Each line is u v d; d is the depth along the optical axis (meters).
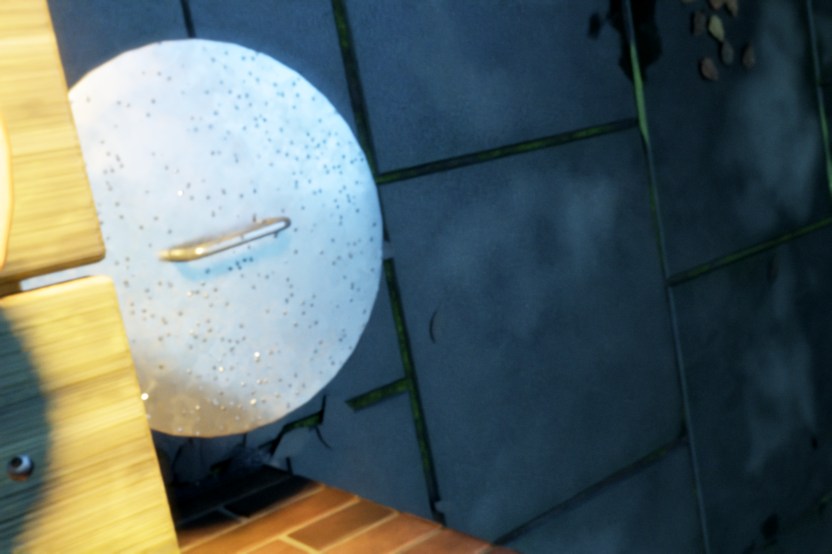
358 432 1.320
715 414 1.825
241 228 0.759
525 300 1.513
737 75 1.857
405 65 1.363
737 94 1.858
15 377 0.267
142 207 0.709
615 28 1.637
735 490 1.867
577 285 1.586
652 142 1.701
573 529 1.587
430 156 1.392
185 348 0.732
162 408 0.723
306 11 1.262
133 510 0.288
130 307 0.705
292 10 1.249
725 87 1.833
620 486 1.658
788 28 1.965
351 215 0.826
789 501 1.986
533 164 1.521
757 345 1.908
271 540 0.982
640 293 1.685
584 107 1.592
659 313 1.718
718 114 1.821
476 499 1.454
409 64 1.367
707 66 1.792
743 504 1.884
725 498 1.847
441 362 1.409
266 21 1.226
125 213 0.701
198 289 0.737
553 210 1.550
